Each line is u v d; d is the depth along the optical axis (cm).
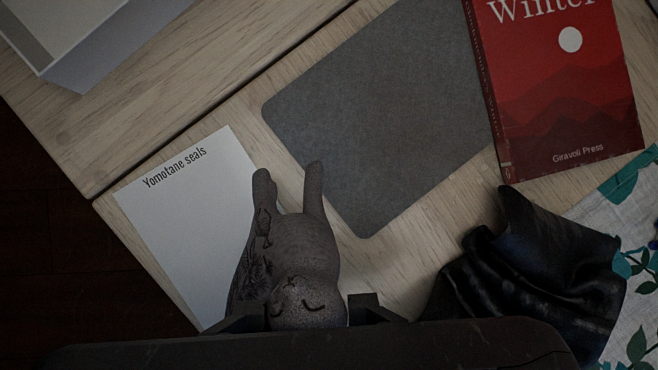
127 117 44.1
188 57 44.4
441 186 47.4
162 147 45.8
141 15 39.6
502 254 43.9
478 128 47.1
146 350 22.4
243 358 21.8
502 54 44.6
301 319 26.1
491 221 48.2
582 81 45.7
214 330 25.3
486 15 44.3
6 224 127.5
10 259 128.1
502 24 44.5
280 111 45.1
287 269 28.9
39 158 127.5
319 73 45.3
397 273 47.5
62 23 42.9
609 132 46.2
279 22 45.0
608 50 45.9
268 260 30.2
